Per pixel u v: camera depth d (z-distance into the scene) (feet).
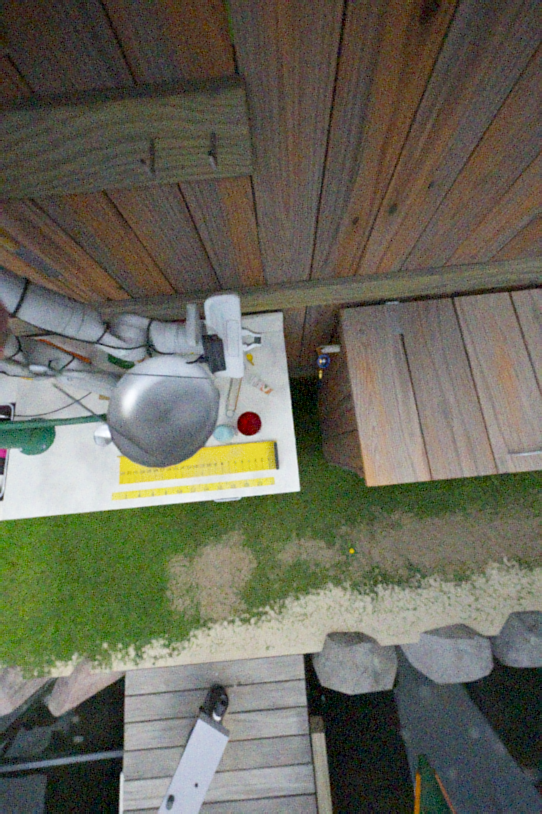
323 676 4.474
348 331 2.639
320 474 5.328
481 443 2.371
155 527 5.202
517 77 1.125
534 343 2.562
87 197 1.450
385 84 1.107
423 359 2.556
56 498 2.665
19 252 1.522
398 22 0.945
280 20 0.915
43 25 0.877
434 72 1.087
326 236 1.886
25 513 2.641
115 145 1.143
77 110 1.021
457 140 1.346
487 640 4.657
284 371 2.892
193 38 0.934
